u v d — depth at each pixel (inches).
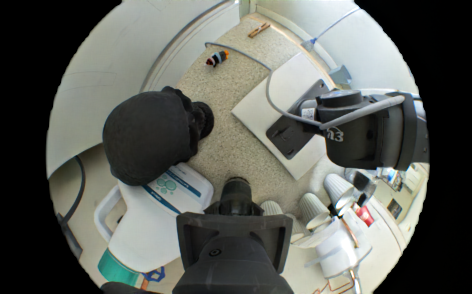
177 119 3.22
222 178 9.29
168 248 2.92
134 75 4.30
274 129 6.69
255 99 6.37
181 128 3.43
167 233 3.42
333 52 14.92
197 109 5.05
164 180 5.82
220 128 7.67
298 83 5.56
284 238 2.45
